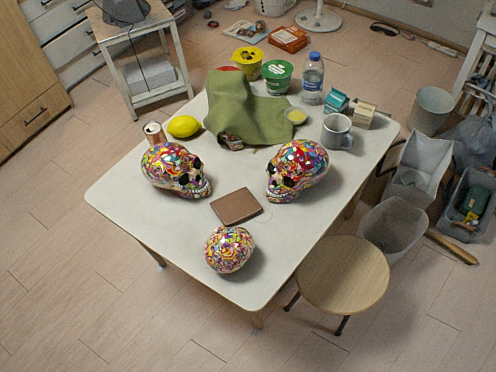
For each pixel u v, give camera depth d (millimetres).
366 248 1263
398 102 2217
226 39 2634
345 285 1197
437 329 1480
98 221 1881
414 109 1948
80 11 2107
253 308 916
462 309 1517
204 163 1168
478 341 1422
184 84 2180
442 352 1418
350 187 1092
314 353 1475
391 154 2009
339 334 1494
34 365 1466
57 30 2058
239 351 1500
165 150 1007
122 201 1109
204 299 1637
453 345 1429
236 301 929
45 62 1966
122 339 1544
